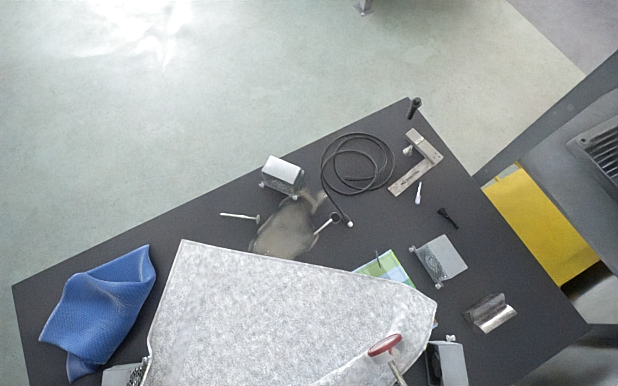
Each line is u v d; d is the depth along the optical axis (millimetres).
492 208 712
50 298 653
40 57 1919
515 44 1917
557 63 1862
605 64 468
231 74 1858
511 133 1697
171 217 712
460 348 541
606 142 671
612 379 600
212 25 1998
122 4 2072
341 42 1937
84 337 602
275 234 695
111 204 1576
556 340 615
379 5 2045
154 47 1938
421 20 1995
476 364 602
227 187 737
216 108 1773
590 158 659
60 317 637
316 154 765
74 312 637
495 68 1853
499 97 1780
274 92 1808
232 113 1760
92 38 1969
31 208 1572
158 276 666
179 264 671
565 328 622
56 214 1560
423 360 605
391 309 633
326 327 623
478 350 610
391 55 1896
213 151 1676
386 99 1783
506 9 2021
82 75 1866
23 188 1611
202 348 612
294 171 663
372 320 626
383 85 1818
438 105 1765
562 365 733
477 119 1730
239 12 2036
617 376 601
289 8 2044
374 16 2011
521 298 643
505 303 640
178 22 2010
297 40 1946
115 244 692
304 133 1710
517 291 648
